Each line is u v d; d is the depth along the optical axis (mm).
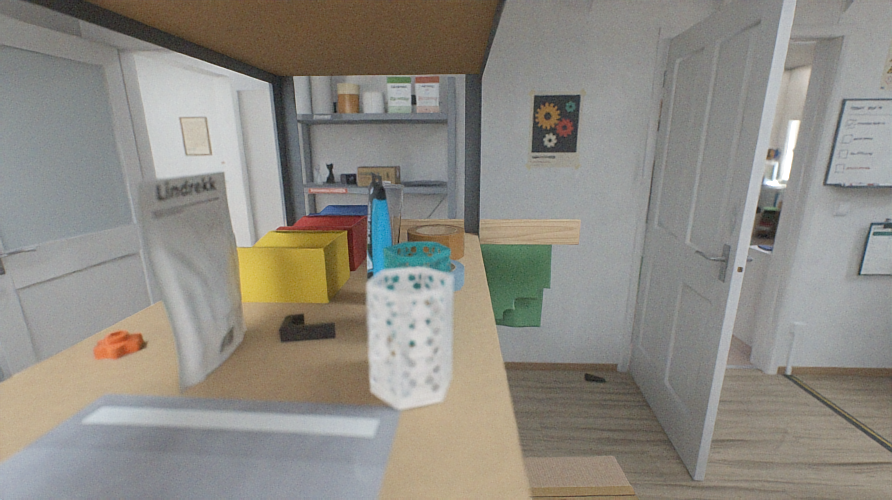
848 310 2447
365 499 225
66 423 288
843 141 2194
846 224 2316
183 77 4629
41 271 1846
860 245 2344
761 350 2596
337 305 504
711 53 1693
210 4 427
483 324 448
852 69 2111
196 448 261
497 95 2211
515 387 2434
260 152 3878
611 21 2097
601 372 2591
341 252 568
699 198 1767
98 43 2110
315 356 381
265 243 601
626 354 2564
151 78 4645
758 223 6615
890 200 2273
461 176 2330
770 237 6383
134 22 477
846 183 2221
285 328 405
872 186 2172
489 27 514
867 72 2112
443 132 2272
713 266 1634
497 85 2198
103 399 316
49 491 228
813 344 2512
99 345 381
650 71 2151
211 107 4702
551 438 2007
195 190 349
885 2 2028
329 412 298
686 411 1833
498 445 266
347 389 329
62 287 1955
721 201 1595
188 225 337
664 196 2131
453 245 692
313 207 2367
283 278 505
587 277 2457
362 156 2323
